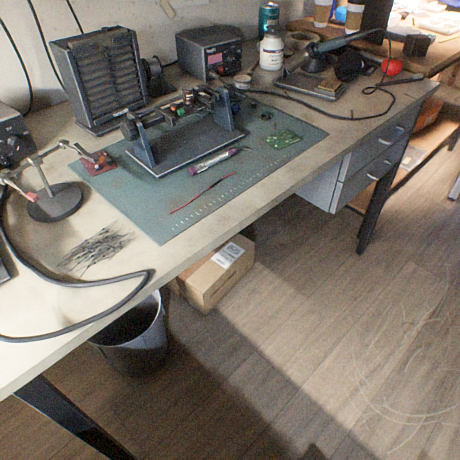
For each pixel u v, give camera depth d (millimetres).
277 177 633
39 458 950
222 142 682
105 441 660
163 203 572
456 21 1240
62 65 617
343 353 1185
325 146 707
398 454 977
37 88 776
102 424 1010
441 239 1565
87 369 1121
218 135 699
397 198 1752
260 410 1054
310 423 1032
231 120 698
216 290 1236
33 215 533
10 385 375
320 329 1244
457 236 1581
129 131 561
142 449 970
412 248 1523
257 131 734
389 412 1057
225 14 1039
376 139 852
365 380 1124
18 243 508
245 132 730
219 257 1262
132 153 647
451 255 1501
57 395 477
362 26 1103
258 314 1277
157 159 636
